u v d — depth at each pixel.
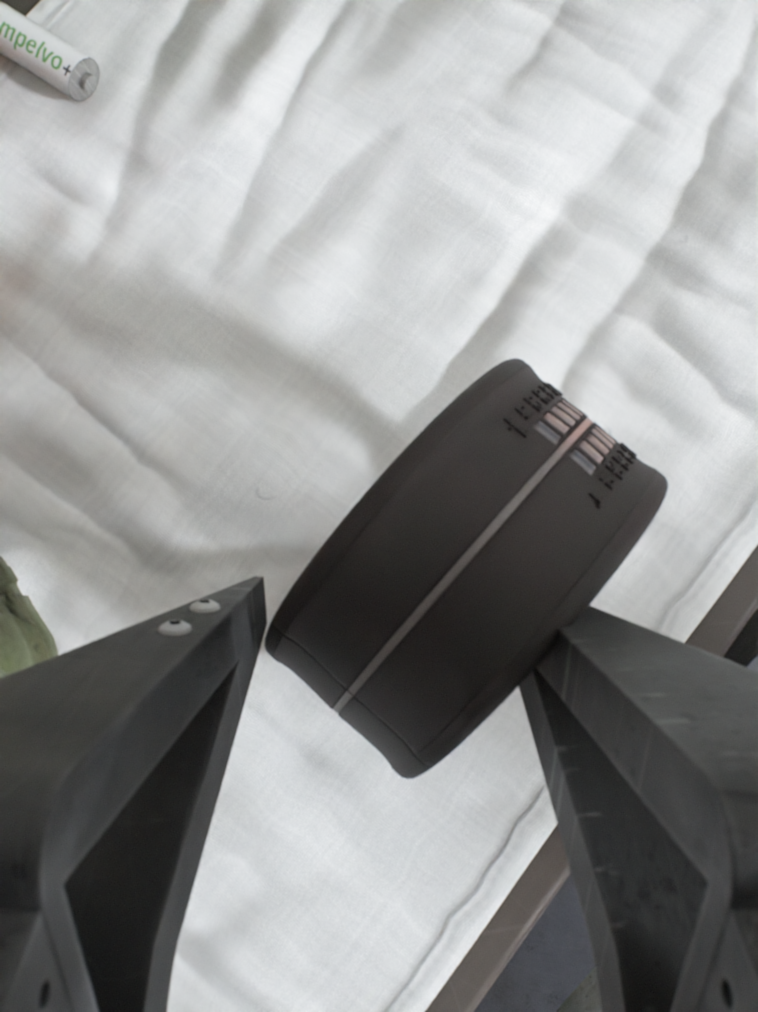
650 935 0.098
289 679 0.182
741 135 0.197
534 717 0.128
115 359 0.195
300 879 0.175
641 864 0.104
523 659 0.113
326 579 0.120
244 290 0.196
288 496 0.188
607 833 0.107
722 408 0.186
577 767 0.115
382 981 0.172
